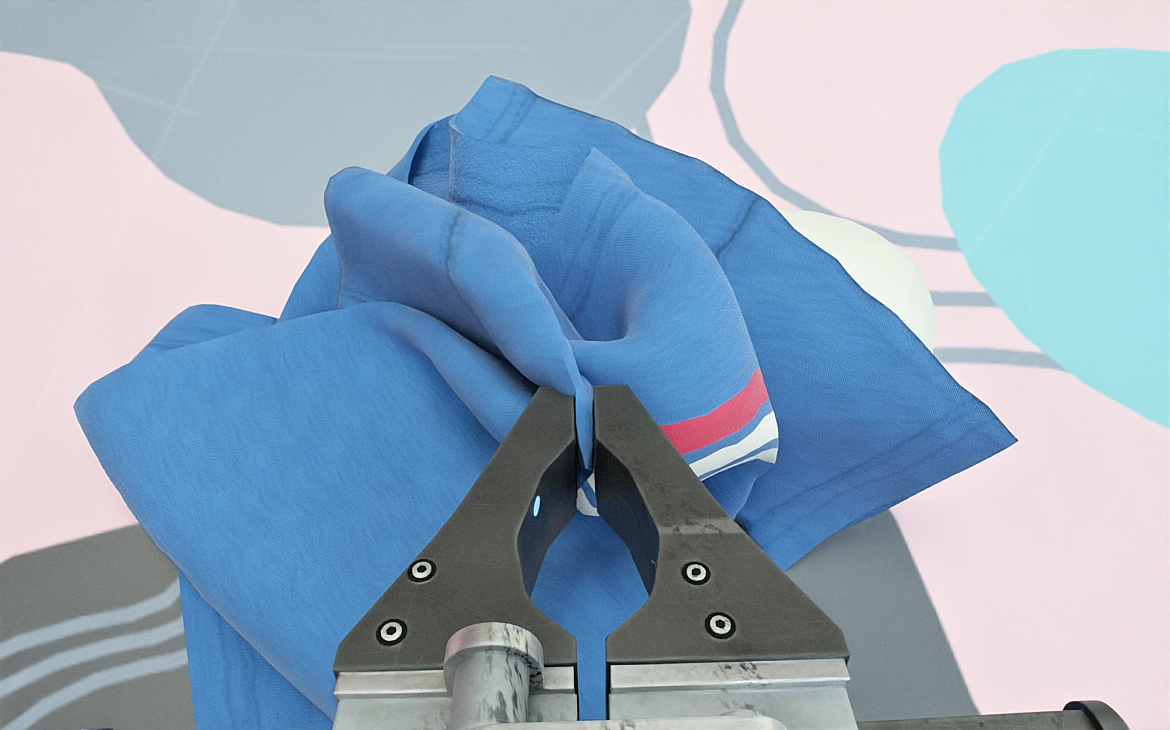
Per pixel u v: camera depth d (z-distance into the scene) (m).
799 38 0.344
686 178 0.234
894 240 0.314
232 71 0.325
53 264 0.293
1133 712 0.261
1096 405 0.296
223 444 0.234
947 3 0.356
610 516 0.185
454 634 0.124
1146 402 0.297
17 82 0.318
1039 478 0.286
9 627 0.252
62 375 0.280
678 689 0.128
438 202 0.225
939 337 0.302
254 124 0.317
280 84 0.324
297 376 0.253
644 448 0.173
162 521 0.223
